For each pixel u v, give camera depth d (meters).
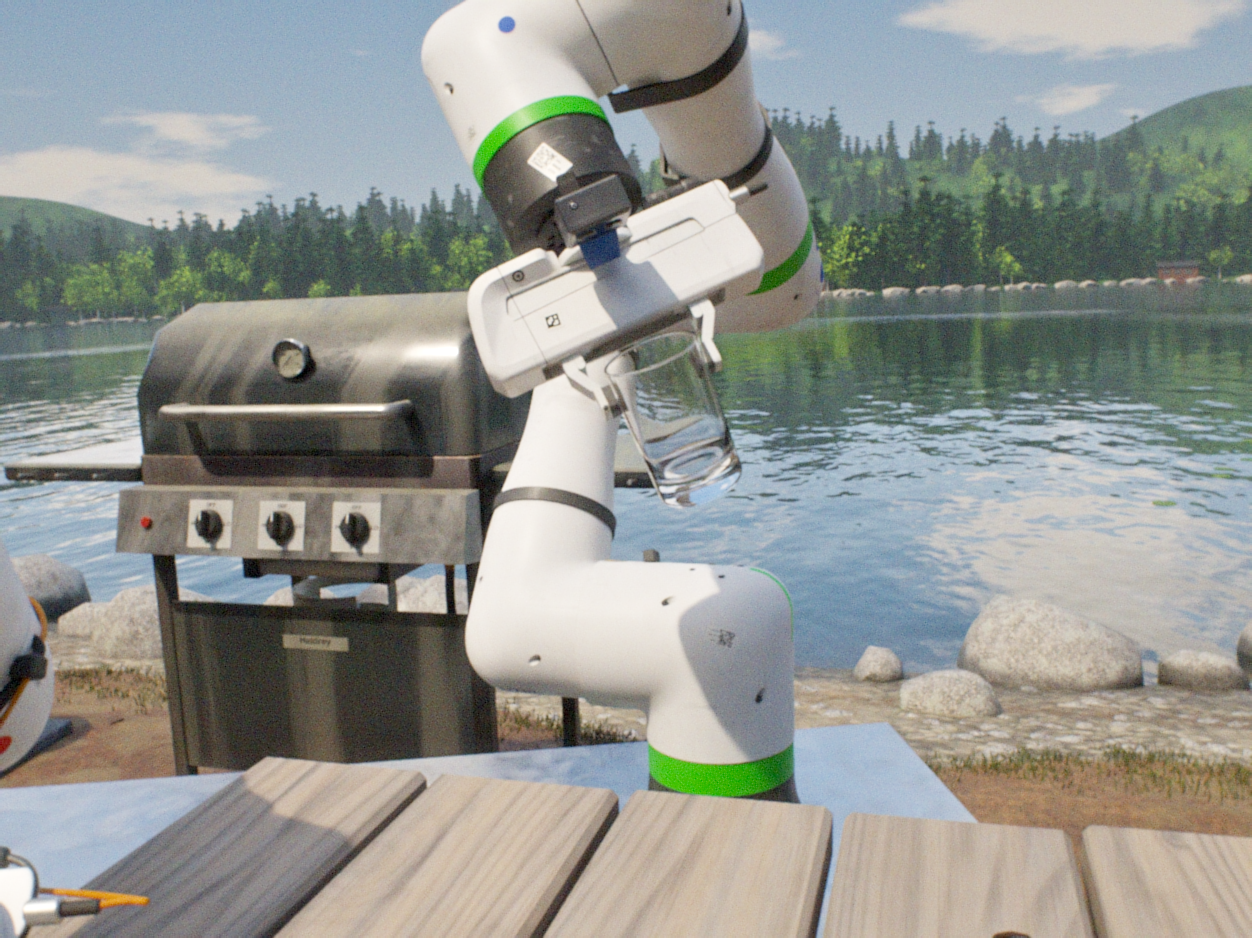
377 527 1.660
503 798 0.763
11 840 1.057
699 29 0.779
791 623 0.974
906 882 0.635
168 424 1.802
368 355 1.711
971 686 3.285
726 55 0.814
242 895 0.647
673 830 0.707
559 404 1.114
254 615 1.826
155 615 4.200
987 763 2.580
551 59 0.755
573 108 0.741
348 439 1.715
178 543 1.756
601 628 0.967
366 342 1.719
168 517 1.765
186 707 1.897
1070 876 0.633
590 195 0.664
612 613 0.968
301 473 1.748
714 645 0.936
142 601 4.216
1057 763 2.634
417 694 1.765
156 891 0.654
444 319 1.699
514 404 1.804
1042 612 3.980
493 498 1.722
